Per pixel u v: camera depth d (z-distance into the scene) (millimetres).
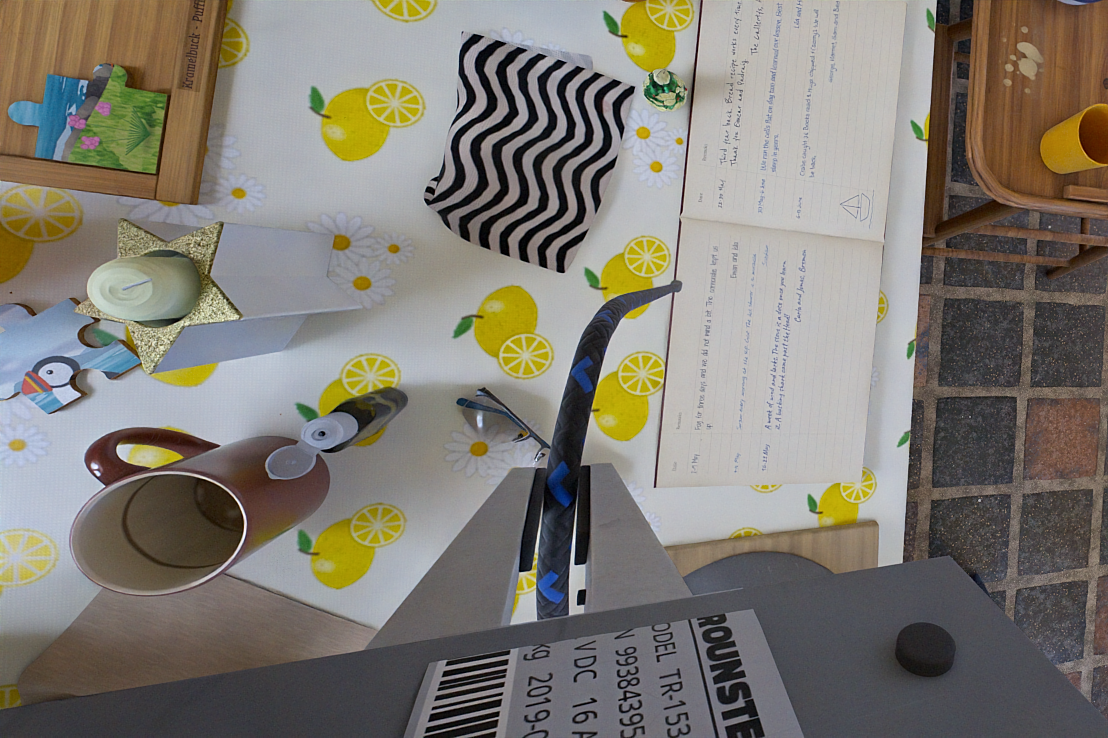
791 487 609
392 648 51
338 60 469
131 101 422
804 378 600
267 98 455
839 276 610
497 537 101
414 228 490
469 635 54
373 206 480
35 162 407
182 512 429
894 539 651
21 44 406
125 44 424
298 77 461
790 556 590
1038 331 1583
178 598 444
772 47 579
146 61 428
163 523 414
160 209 436
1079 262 1381
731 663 55
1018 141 703
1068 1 681
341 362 476
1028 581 1599
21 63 406
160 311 346
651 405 559
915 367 1460
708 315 566
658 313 559
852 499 633
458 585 87
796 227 597
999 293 1540
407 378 492
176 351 362
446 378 501
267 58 454
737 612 63
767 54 578
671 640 57
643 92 534
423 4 488
